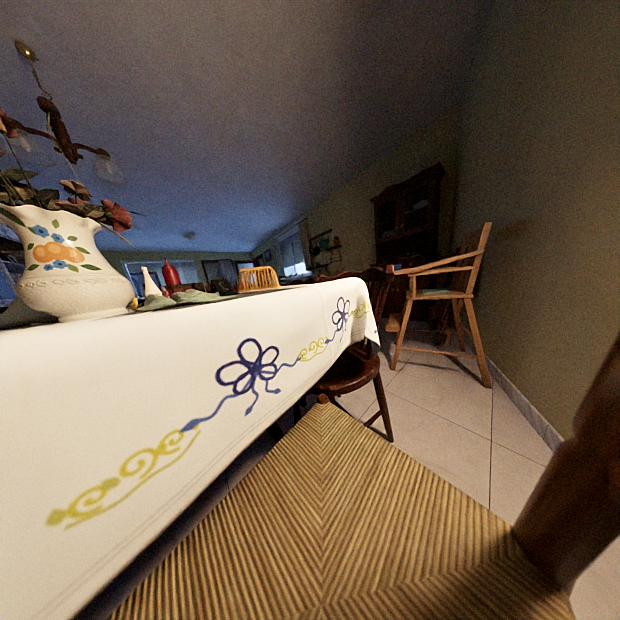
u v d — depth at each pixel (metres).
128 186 2.124
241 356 0.189
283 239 4.735
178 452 0.151
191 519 0.522
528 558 0.155
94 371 0.114
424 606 0.141
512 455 0.570
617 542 0.380
